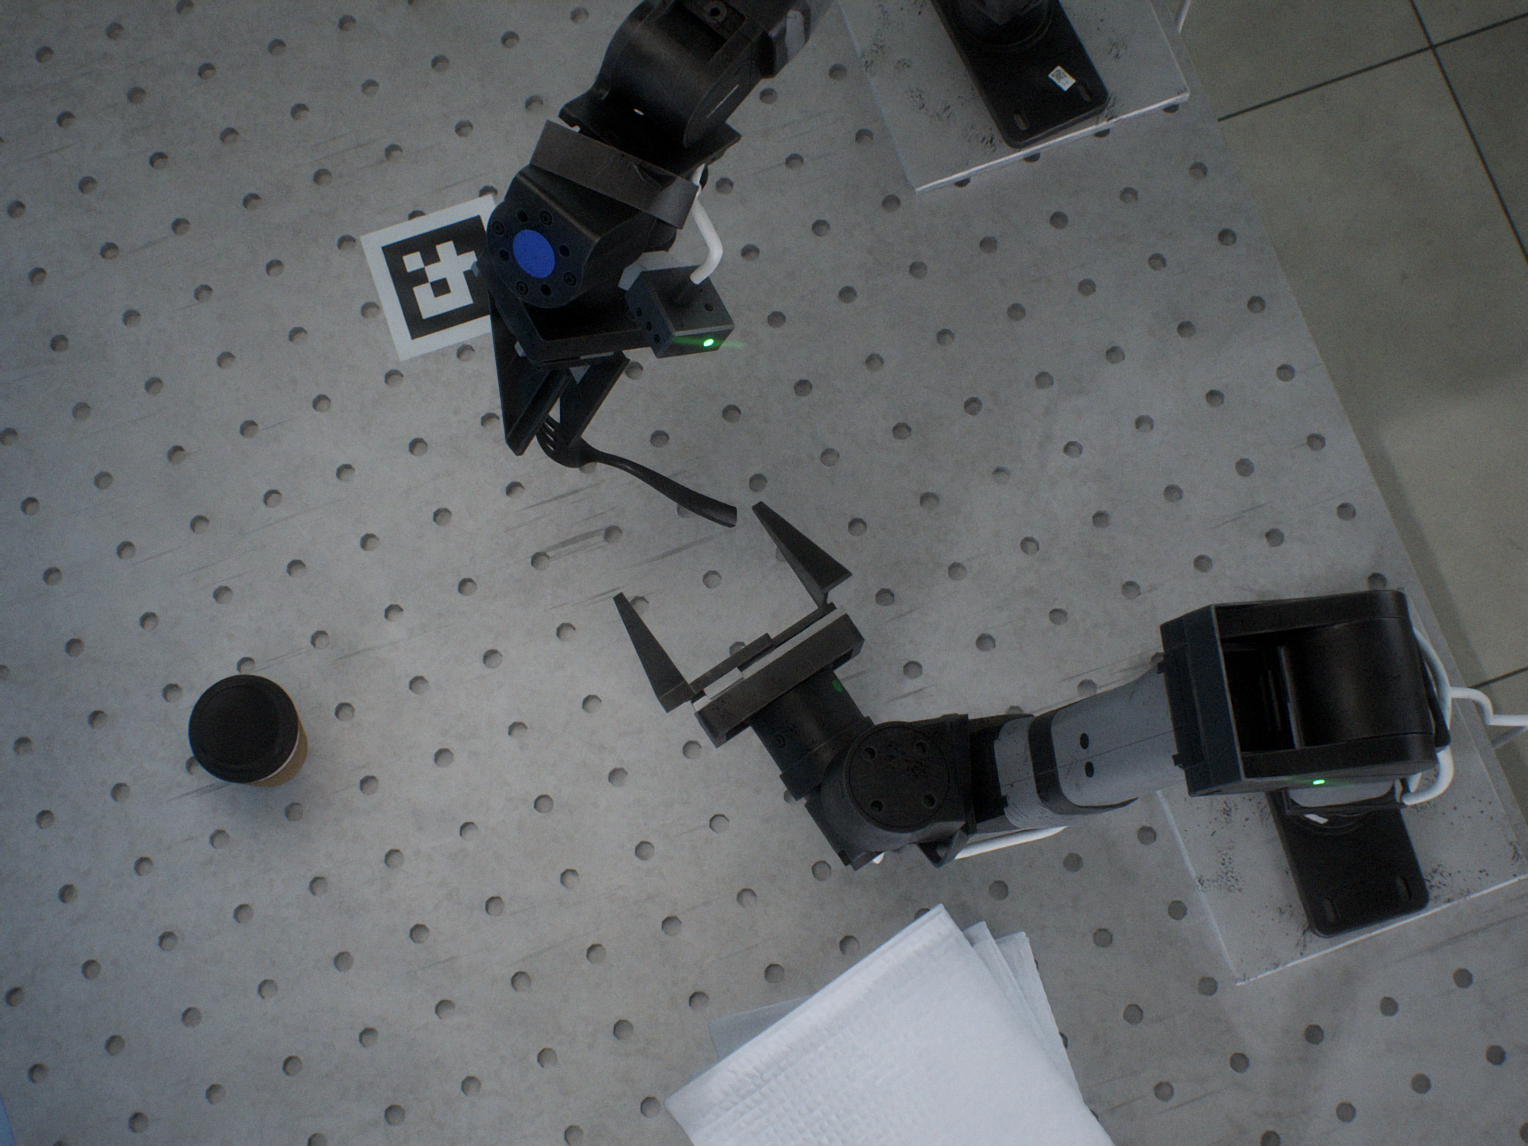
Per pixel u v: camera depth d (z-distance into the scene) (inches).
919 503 67.45
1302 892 64.21
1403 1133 63.72
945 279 68.82
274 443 68.06
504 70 70.32
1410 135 100.17
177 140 70.00
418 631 66.88
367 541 67.92
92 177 69.85
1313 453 67.61
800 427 67.96
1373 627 49.85
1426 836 64.85
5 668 67.29
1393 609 50.17
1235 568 66.95
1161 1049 64.25
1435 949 64.71
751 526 67.38
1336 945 64.28
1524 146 100.00
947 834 55.82
